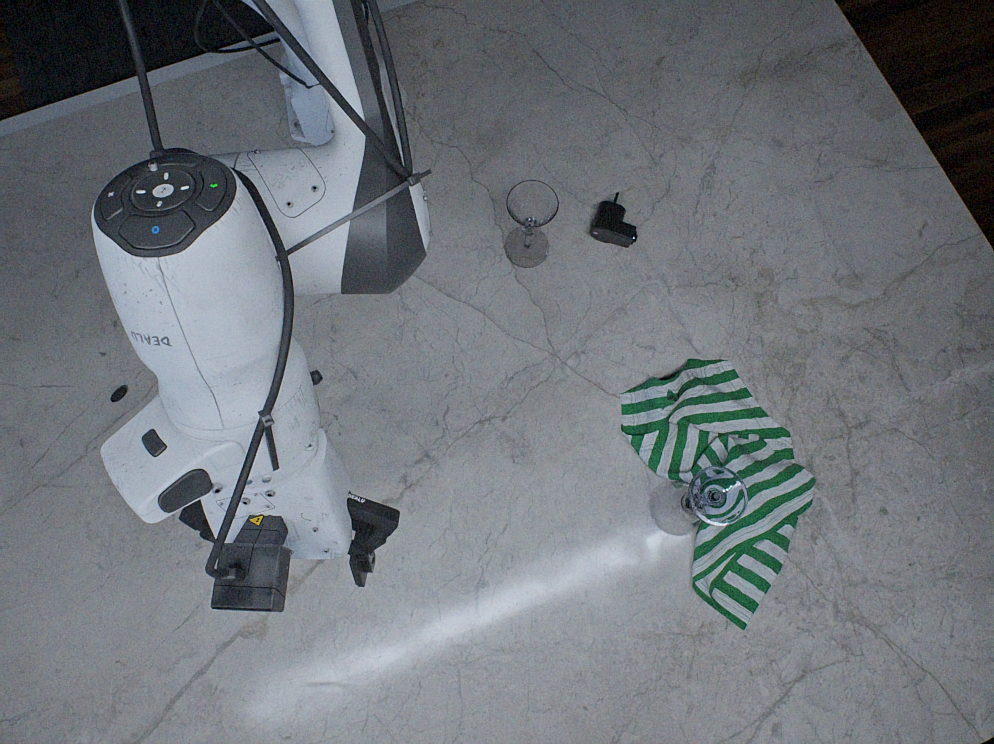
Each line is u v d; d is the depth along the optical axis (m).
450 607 0.887
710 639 0.883
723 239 1.028
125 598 0.882
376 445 0.939
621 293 1.002
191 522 0.536
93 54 1.995
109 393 0.950
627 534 0.915
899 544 0.918
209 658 0.865
